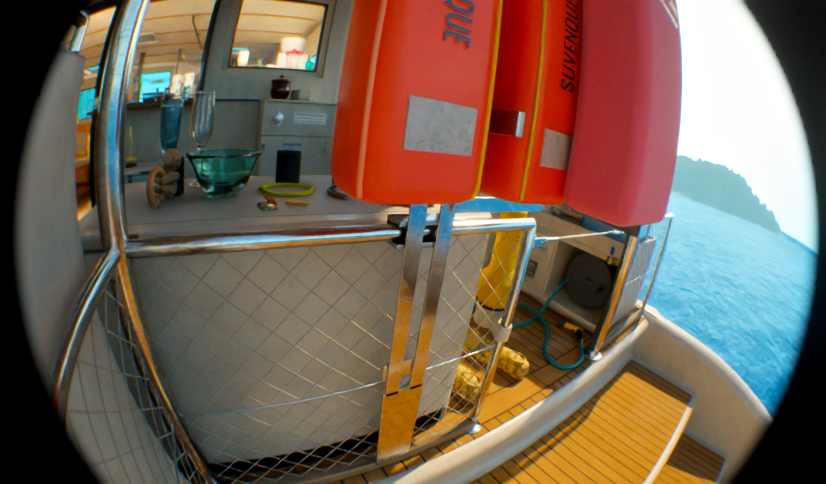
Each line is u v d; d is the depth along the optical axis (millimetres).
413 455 727
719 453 844
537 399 968
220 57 1964
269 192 606
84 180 2388
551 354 1229
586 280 1464
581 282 1505
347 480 618
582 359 1180
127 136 1725
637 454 883
